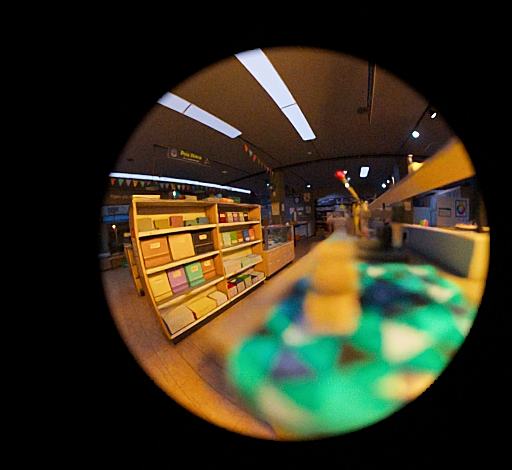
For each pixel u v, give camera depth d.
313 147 3.133
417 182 0.489
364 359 0.110
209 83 0.959
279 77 1.069
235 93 1.236
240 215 1.911
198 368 0.702
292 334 0.166
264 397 0.101
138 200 0.642
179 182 4.174
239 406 0.490
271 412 0.096
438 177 0.369
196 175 3.976
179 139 1.884
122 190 2.846
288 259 3.164
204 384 0.588
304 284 0.325
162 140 1.702
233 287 1.657
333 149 3.202
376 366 0.097
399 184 0.586
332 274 0.189
